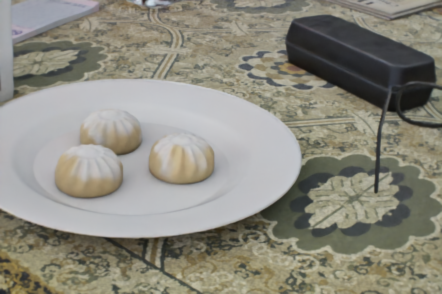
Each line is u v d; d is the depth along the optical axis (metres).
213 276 0.432
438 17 0.971
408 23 0.931
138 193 0.500
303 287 0.427
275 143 0.549
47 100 0.595
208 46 0.796
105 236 0.462
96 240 0.457
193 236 0.469
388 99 0.603
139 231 0.430
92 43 0.785
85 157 0.493
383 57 0.664
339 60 0.697
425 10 0.992
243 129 0.573
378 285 0.431
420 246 0.471
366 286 0.430
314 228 0.485
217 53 0.778
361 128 0.631
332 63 0.706
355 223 0.493
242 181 0.504
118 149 0.544
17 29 0.795
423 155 0.591
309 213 0.502
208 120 0.592
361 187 0.538
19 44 0.773
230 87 0.695
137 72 0.716
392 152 0.593
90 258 0.437
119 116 0.554
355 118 0.649
